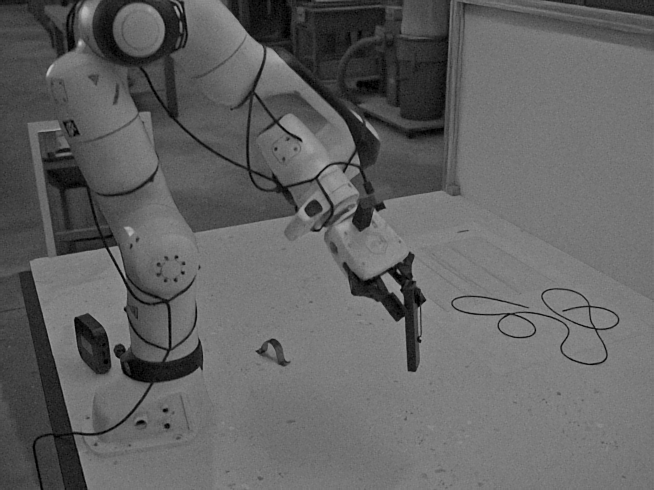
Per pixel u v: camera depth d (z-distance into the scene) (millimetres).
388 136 5633
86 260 1955
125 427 1262
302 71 1195
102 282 1838
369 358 1515
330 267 1901
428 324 1636
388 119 5696
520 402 1375
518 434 1291
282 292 1780
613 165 1762
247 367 1491
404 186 4622
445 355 1522
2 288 3430
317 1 6368
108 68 1078
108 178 1111
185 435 1283
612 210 1789
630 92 1678
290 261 1936
